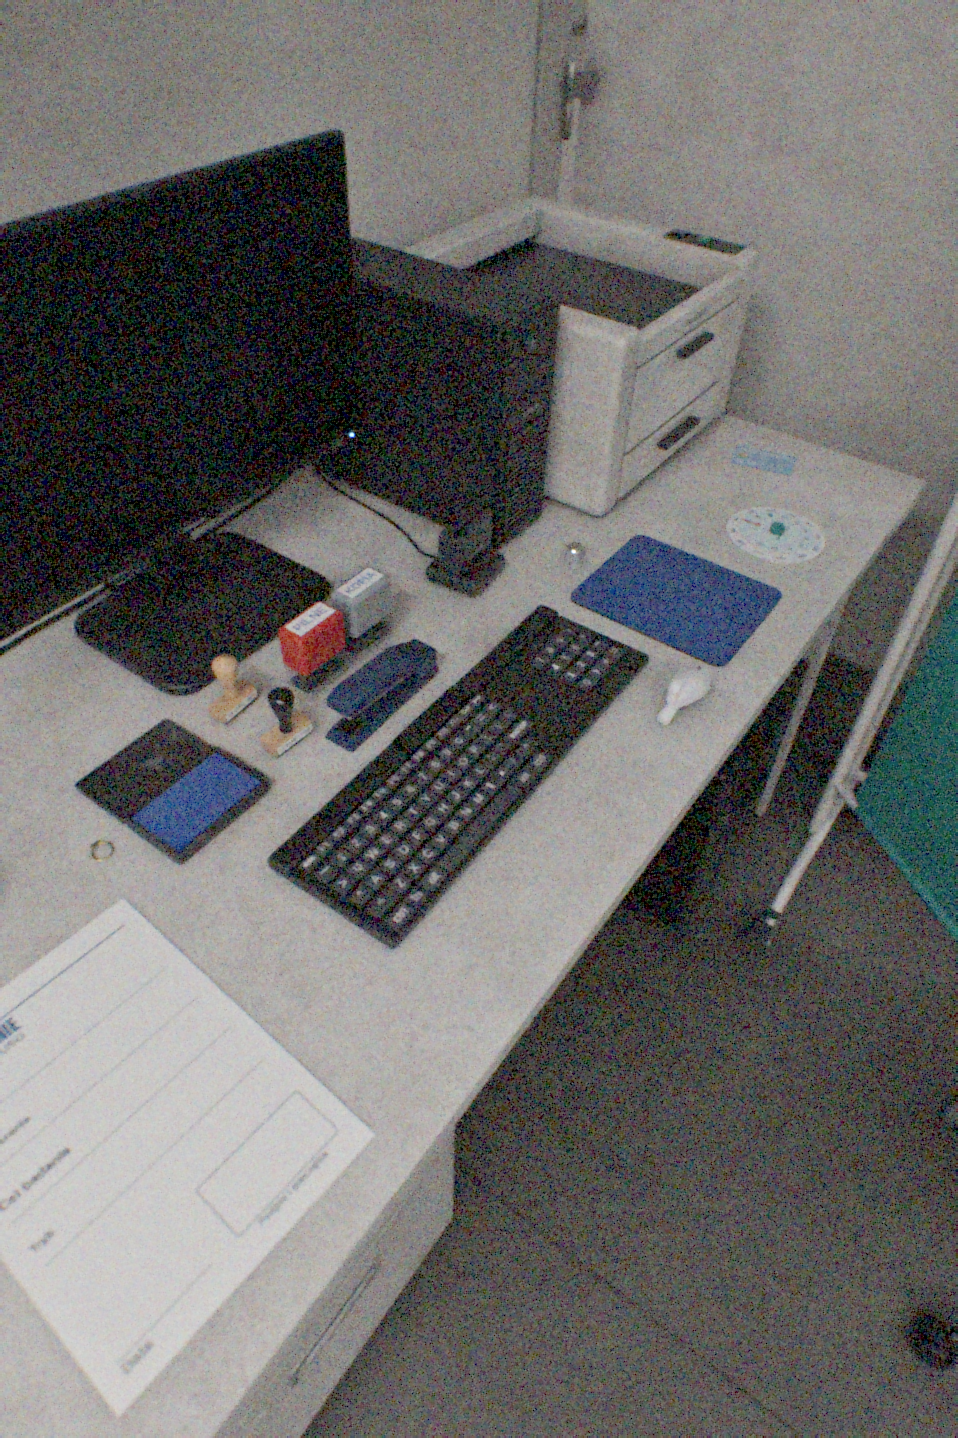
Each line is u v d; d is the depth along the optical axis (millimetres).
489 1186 1327
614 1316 1219
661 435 1242
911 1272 1264
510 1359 1182
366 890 775
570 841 840
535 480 1139
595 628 1054
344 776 888
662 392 1182
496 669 975
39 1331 567
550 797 876
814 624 1069
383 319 1047
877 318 1394
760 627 1063
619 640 1040
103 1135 647
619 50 1398
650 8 1341
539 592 1098
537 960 755
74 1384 549
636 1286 1244
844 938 1631
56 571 856
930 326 1358
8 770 882
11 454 770
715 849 1550
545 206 1356
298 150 871
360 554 1142
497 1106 1408
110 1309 574
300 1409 1043
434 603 1078
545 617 1037
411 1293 1231
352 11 1087
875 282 1368
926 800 1342
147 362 837
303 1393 1022
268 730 928
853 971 1585
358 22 1100
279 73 1044
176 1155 639
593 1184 1333
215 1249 599
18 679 970
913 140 1244
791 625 1067
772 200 1389
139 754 897
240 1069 683
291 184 880
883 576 1622
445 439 1094
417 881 789
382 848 810
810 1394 1165
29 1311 574
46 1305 575
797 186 1358
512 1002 728
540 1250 1271
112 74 896
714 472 1302
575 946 765
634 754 918
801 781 1887
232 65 994
